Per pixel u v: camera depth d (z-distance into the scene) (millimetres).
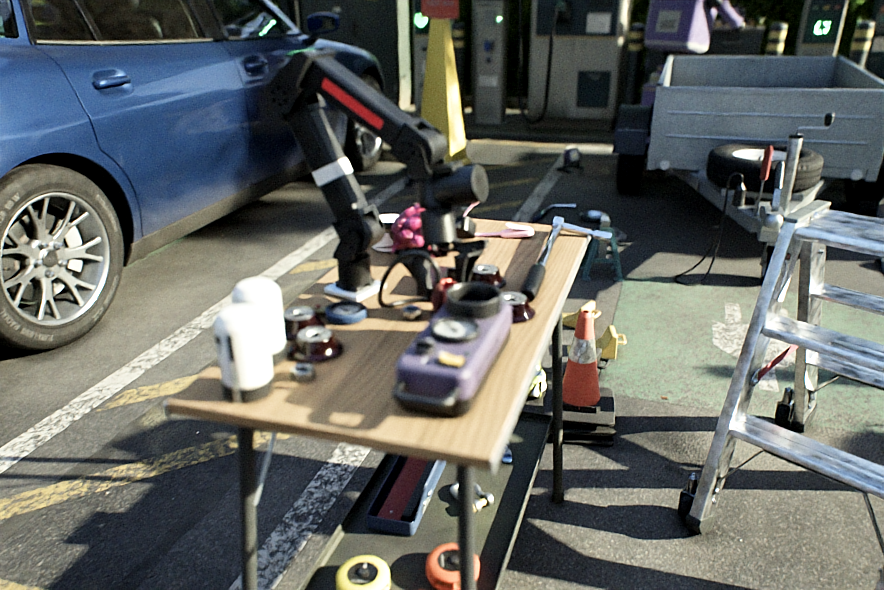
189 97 3306
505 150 5931
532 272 1350
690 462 2126
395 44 7365
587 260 3397
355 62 4859
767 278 1730
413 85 8408
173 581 1730
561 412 1833
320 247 3827
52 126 2607
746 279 3391
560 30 6389
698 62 5007
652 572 1741
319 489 2021
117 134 2901
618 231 3935
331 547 1476
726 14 5739
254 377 992
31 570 1776
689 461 2131
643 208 4430
